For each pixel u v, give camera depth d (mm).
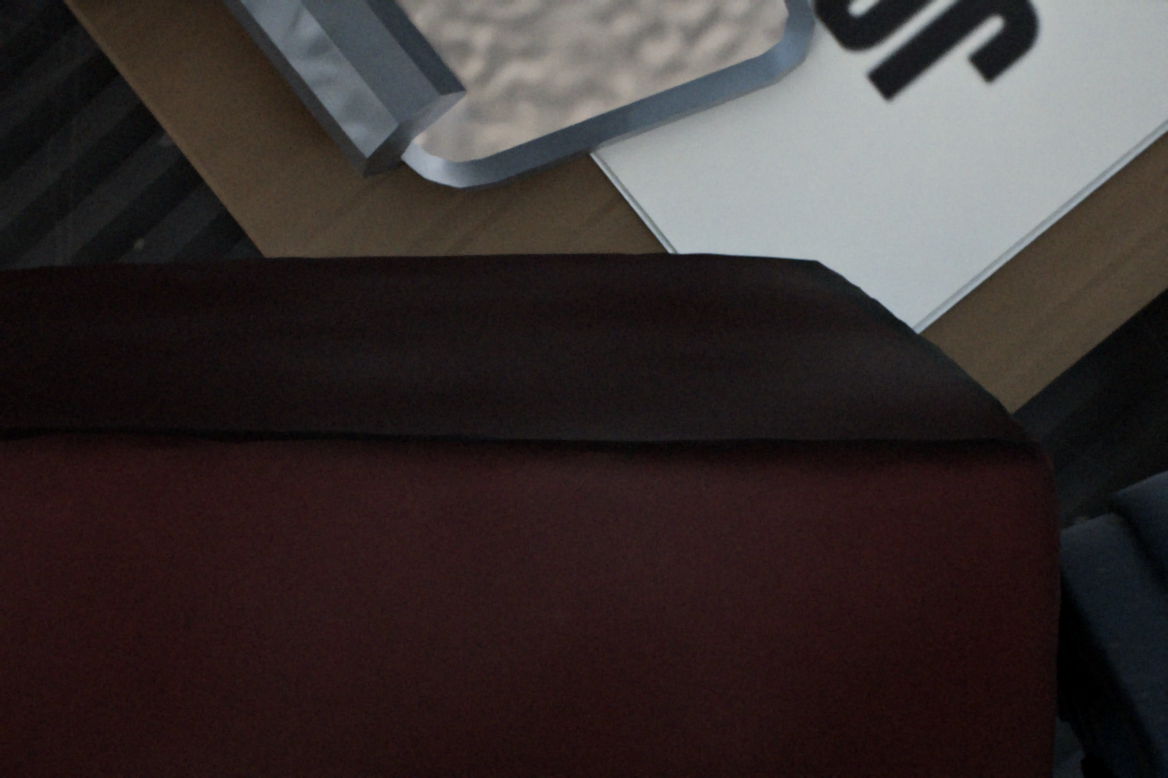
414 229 187
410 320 108
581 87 181
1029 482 82
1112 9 180
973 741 84
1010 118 181
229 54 189
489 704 82
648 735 82
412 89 178
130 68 190
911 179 181
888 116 182
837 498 82
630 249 185
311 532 80
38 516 79
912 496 82
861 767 83
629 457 81
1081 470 185
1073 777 185
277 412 85
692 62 180
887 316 110
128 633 80
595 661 82
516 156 182
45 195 195
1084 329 181
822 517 82
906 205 181
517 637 81
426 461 80
